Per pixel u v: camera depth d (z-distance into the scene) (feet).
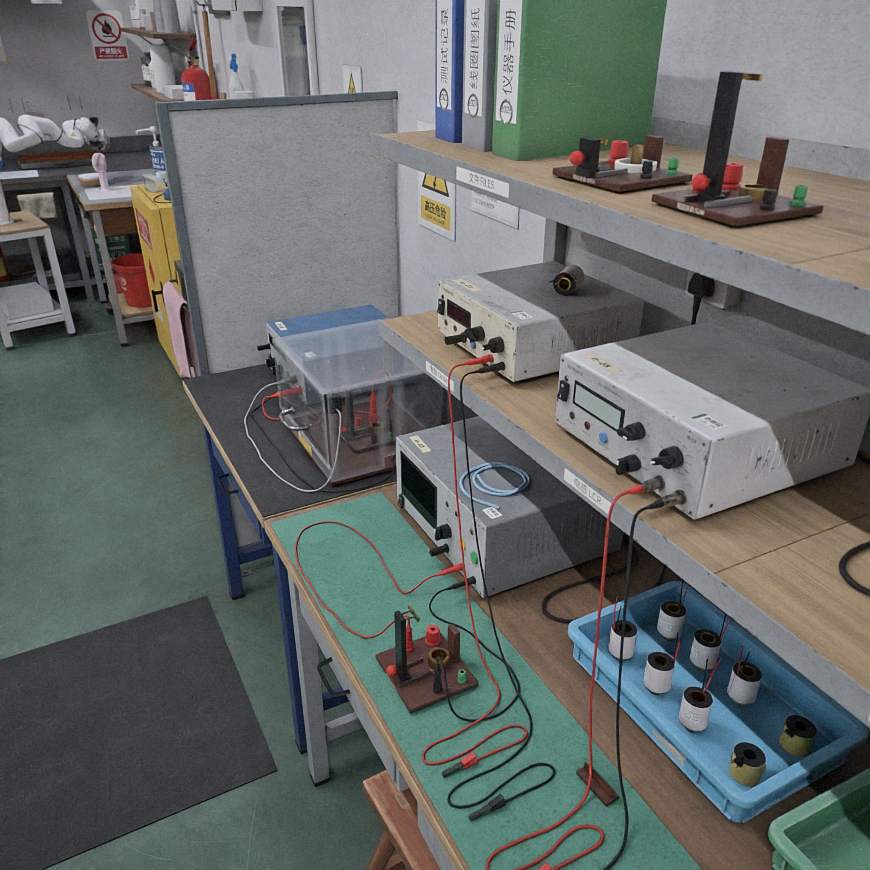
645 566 4.914
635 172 3.262
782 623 2.573
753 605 2.630
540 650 4.280
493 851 3.273
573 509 4.608
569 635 4.122
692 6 4.122
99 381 13.408
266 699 7.289
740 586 2.734
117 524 9.739
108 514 9.930
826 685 2.434
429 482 4.892
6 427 11.968
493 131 3.841
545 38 3.535
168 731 6.966
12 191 17.375
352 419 6.089
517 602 4.621
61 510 10.014
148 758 6.723
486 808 3.413
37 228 14.102
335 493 5.653
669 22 4.277
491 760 3.658
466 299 4.344
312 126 7.061
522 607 4.583
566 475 3.458
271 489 5.703
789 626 2.561
